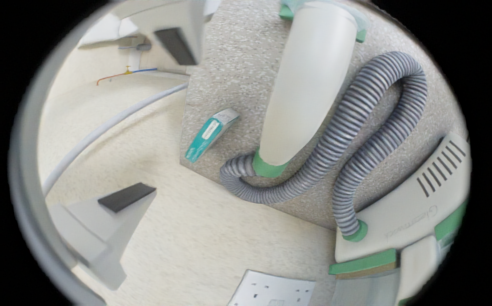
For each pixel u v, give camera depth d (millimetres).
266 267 178
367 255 104
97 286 52
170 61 884
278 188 201
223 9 63
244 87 139
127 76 782
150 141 309
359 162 119
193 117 192
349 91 86
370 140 109
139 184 62
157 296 92
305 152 169
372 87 65
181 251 165
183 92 632
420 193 69
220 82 143
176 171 272
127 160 247
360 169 119
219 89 150
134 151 270
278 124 79
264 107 149
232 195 272
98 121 295
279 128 81
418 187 75
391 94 71
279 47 93
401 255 55
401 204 95
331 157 127
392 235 84
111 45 450
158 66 943
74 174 162
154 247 154
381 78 54
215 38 100
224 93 152
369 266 84
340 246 162
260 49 100
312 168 147
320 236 248
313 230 257
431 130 54
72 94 373
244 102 153
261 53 104
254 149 194
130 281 94
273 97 74
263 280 151
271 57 104
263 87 132
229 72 130
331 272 134
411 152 92
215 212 235
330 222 246
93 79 593
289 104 66
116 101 412
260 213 259
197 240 187
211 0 97
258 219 248
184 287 121
